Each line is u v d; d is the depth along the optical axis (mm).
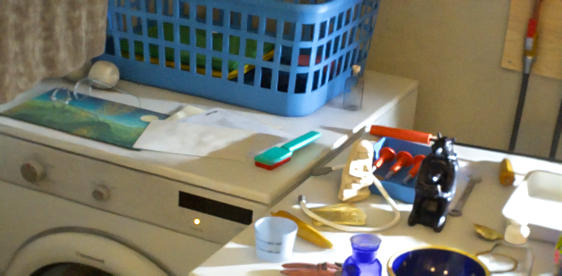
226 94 2288
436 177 1789
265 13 2153
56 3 1898
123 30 2694
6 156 2152
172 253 2057
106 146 2060
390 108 2380
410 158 2030
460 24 2637
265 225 1799
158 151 2053
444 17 2649
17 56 1862
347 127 2220
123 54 2455
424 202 1826
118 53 2369
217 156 2045
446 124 2754
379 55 2765
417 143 2163
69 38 1988
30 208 2181
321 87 2269
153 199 2022
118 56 2373
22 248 2245
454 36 2656
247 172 1989
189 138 2115
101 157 2043
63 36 1966
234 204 1943
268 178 1971
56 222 2163
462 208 1901
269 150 2036
